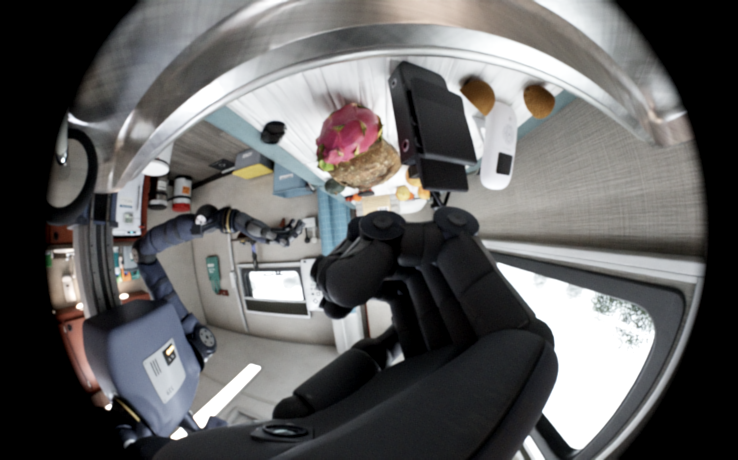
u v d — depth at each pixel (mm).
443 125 150
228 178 1836
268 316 1800
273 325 1797
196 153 1228
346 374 57
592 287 197
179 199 1484
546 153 317
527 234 449
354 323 1476
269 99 183
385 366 71
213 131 1044
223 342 1522
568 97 143
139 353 89
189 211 1861
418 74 158
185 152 1118
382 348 77
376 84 194
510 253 548
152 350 125
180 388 153
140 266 228
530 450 143
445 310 52
